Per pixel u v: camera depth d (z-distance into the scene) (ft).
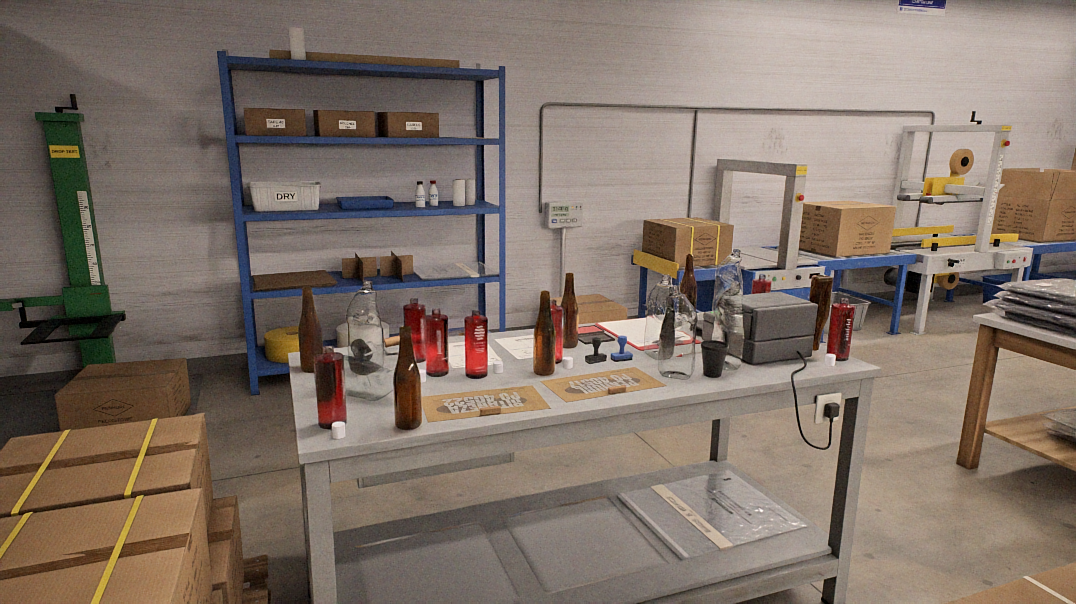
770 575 6.759
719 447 8.853
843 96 17.830
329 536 4.976
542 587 6.429
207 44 12.455
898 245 17.962
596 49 15.118
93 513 4.815
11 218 12.016
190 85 12.503
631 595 6.341
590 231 16.082
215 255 13.286
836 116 17.896
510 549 6.995
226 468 9.935
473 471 9.905
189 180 12.838
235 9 12.489
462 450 5.207
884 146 18.705
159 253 12.936
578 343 7.201
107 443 5.847
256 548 8.086
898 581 7.674
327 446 4.829
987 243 16.939
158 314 13.167
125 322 12.999
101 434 6.011
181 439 5.924
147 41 12.129
